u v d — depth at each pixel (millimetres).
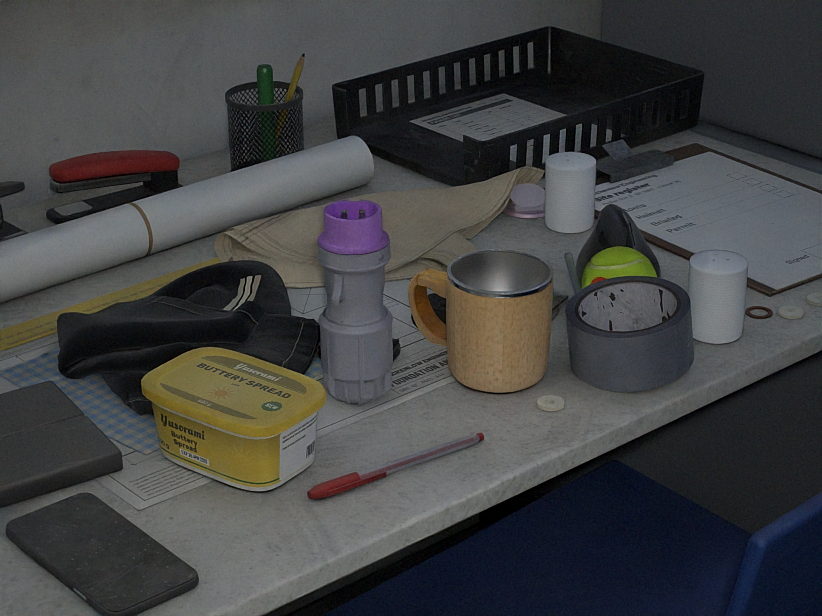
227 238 1755
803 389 2097
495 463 1380
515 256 1509
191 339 1515
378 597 1683
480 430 1427
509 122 2073
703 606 1688
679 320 1465
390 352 1456
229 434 1326
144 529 1301
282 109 1860
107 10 1882
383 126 2069
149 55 1934
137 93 1940
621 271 1564
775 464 2167
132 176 1859
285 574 1246
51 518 1299
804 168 2024
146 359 1470
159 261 1737
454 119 2085
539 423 1436
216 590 1229
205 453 1352
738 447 2207
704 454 2257
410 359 1540
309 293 1665
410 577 1712
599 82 2171
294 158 1848
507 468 1373
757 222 1793
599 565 1739
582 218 1780
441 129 2055
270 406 1337
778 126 2078
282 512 1319
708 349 1551
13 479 1335
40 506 1332
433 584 1704
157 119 1967
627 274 1564
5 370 1530
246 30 2008
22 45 1830
